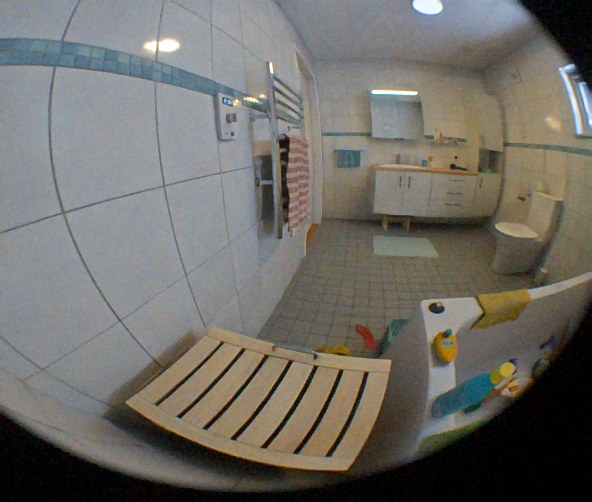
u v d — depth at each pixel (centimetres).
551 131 46.8
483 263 113.7
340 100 227.6
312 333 92.5
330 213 278.9
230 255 65.8
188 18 35.6
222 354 36.2
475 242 151.6
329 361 31.4
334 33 140.8
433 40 105.1
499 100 113.3
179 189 44.6
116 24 21.3
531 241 67.7
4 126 13.4
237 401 22.5
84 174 25.6
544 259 57.8
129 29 24.1
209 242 55.5
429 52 133.4
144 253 36.6
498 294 33.4
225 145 59.3
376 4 76.9
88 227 26.6
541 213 67.0
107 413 15.6
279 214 79.1
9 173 15.4
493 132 132.0
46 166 20.1
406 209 197.3
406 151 215.1
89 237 26.7
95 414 12.9
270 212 95.9
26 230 17.8
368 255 171.2
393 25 102.5
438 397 11.4
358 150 233.3
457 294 92.3
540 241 61.8
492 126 130.3
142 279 35.7
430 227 210.8
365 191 251.5
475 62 110.5
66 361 16.8
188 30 37.2
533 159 82.7
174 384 26.0
